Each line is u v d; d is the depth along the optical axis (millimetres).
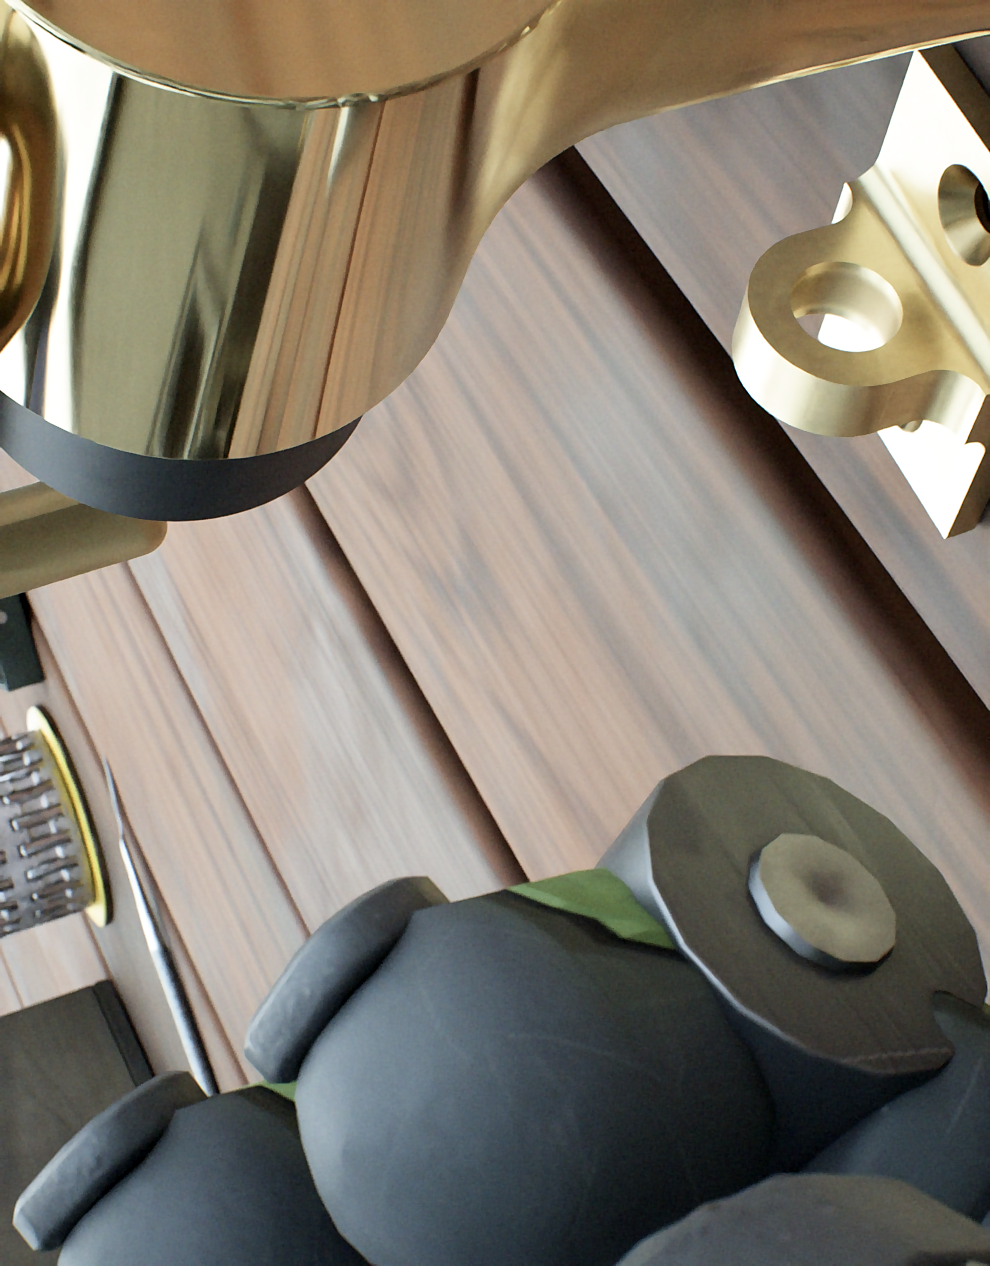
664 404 289
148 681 633
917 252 219
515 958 89
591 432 312
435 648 399
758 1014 92
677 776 99
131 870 723
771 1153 95
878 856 101
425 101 114
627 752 333
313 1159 90
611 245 297
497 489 350
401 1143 87
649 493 301
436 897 93
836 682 269
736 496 278
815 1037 92
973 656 241
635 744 330
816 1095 93
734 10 135
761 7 136
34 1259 776
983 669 240
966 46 211
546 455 329
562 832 368
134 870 723
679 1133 89
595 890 95
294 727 499
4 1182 794
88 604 680
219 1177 100
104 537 185
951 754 252
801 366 211
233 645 528
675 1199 90
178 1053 766
